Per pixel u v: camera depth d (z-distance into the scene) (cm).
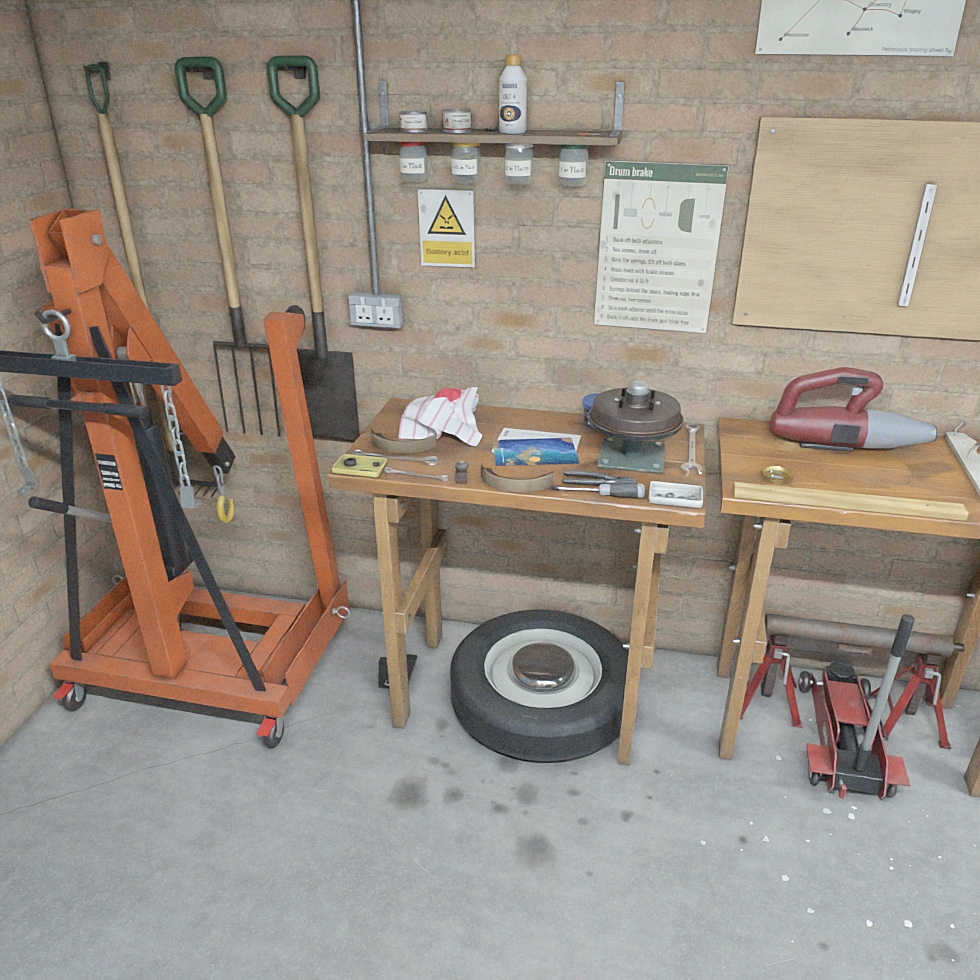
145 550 217.8
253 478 277.9
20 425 233.0
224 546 295.6
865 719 229.2
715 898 195.6
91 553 269.1
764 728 243.0
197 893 197.8
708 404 230.3
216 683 236.3
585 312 225.5
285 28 207.1
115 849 208.6
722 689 257.6
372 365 247.7
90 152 234.7
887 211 195.1
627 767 230.9
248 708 233.4
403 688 239.8
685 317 219.3
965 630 236.0
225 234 231.5
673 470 203.3
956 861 203.1
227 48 212.4
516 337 233.2
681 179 203.1
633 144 202.3
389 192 221.5
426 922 191.1
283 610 265.7
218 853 207.6
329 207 227.0
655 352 226.5
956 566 237.0
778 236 203.3
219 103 214.2
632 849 207.7
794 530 242.9
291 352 217.5
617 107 198.6
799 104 190.3
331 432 256.5
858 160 191.3
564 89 199.9
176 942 187.0
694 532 250.9
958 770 228.1
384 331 241.4
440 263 227.1
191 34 212.8
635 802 220.4
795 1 180.2
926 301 202.8
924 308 203.7
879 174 191.8
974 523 180.7
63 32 219.7
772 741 238.6
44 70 225.9
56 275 181.1
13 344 227.5
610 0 188.6
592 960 182.8
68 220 176.1
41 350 238.0
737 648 219.2
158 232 242.0
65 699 246.5
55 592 254.4
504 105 195.6
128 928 189.9
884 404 219.4
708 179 201.8
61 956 184.0
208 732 243.6
